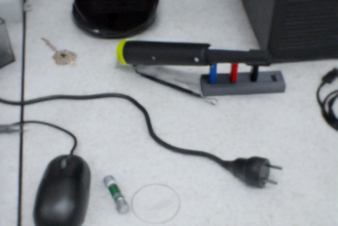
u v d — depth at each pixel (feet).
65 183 2.009
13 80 2.613
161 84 2.592
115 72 2.656
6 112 2.453
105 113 2.449
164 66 2.690
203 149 2.292
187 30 2.909
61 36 2.870
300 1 2.428
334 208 2.073
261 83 2.519
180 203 2.090
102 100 2.511
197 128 2.381
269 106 2.482
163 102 2.501
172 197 2.111
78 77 2.629
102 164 2.232
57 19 2.983
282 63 2.707
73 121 2.412
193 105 2.487
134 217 2.044
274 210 2.067
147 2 2.815
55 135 2.350
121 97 2.511
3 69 2.673
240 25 2.942
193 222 2.028
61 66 2.689
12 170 2.209
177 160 2.247
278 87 2.517
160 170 2.209
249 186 2.150
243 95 2.536
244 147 2.300
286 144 2.312
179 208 2.073
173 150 2.268
